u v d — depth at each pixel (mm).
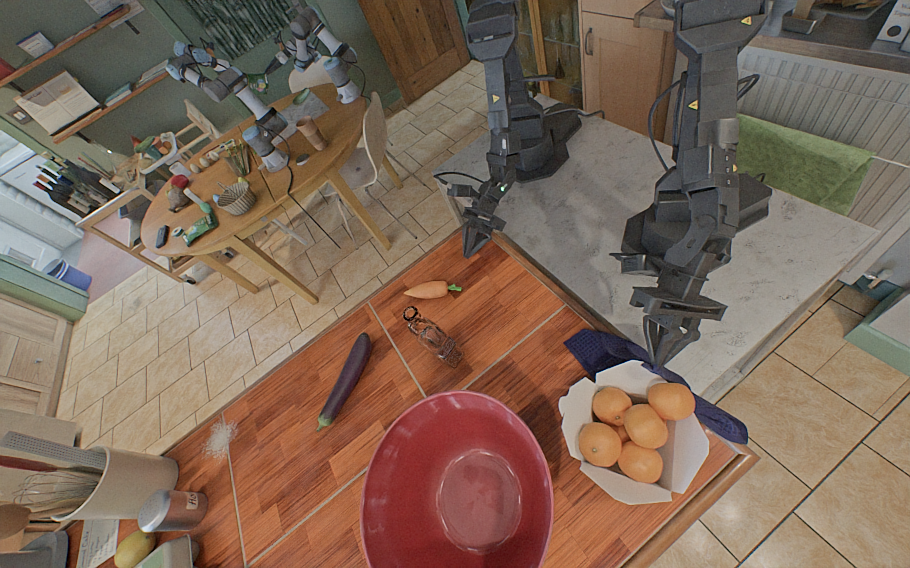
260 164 1973
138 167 2444
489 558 558
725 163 457
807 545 1077
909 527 1035
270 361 2150
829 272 657
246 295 2566
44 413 2409
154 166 2376
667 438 503
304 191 1813
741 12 475
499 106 771
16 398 2336
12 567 730
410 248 2308
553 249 876
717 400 1347
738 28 467
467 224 862
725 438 557
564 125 1052
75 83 2236
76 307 3072
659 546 517
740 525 1145
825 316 1387
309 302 2266
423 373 785
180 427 2085
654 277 756
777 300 658
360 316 931
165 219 1965
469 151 1201
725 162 457
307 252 2620
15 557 743
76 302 3106
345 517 671
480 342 783
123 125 2558
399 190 2686
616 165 962
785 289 664
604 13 1447
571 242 871
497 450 640
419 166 2776
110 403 2386
